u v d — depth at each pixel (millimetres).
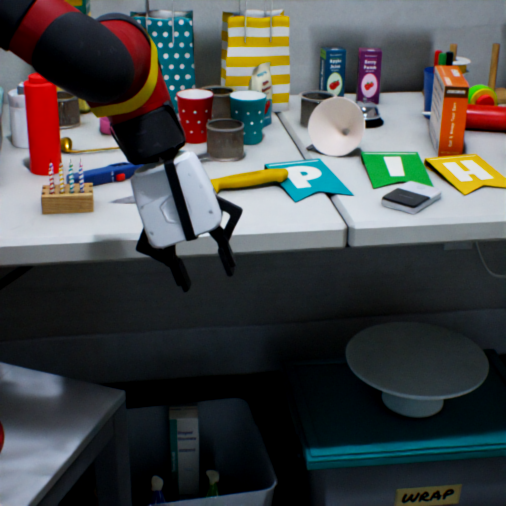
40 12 961
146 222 1169
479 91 1910
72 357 2278
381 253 2318
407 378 1708
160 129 1126
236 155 1690
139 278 2238
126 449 1363
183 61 1893
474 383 1695
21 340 2243
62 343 2258
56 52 970
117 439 1326
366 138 1796
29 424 1247
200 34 2023
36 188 1520
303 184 1535
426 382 1696
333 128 1743
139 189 1158
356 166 1644
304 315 2355
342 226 1404
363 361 1761
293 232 1391
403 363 1756
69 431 1235
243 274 2279
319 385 1873
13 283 2190
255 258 2267
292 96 2074
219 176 1586
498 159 1692
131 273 2229
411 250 2328
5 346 2237
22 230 1360
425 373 1724
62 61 975
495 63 2044
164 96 1132
